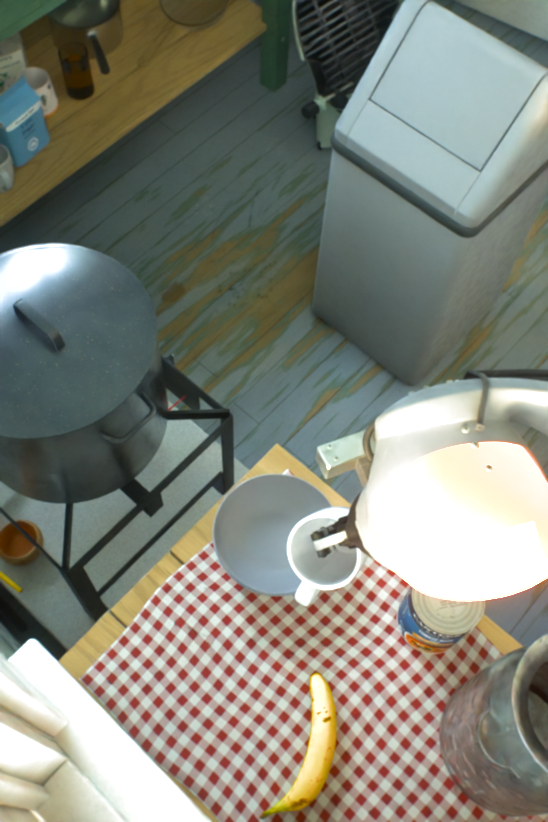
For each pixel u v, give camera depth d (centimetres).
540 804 85.0
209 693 107.7
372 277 191.9
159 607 112.6
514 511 57.4
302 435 207.8
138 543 166.7
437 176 157.8
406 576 62.9
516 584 58.1
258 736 105.4
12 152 212.2
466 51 151.2
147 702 107.1
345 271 198.3
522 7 268.4
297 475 121.8
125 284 124.0
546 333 222.2
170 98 230.4
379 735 105.6
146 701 107.1
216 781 102.9
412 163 159.8
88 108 227.1
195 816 69.9
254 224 238.0
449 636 101.4
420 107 157.1
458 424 61.5
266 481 117.0
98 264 125.6
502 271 203.2
